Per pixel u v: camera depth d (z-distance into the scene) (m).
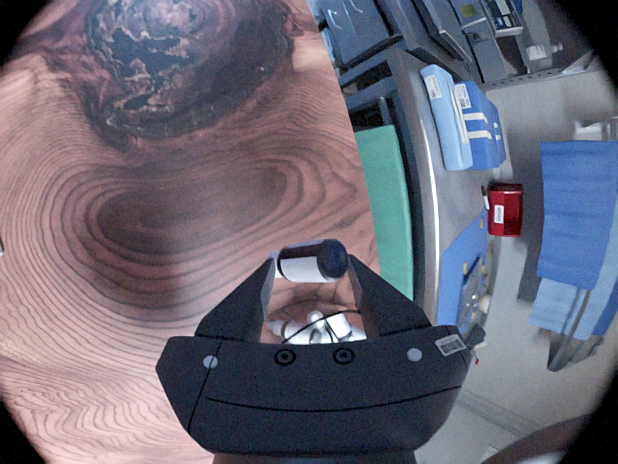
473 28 0.485
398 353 0.062
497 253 0.890
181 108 0.222
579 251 0.321
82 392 0.153
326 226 0.358
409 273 0.604
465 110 0.411
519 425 0.598
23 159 0.103
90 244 0.180
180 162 0.235
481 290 0.838
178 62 0.202
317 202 0.344
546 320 0.501
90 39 0.115
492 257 0.915
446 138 0.376
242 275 0.296
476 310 0.844
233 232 0.283
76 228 0.166
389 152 0.530
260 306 0.116
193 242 0.257
